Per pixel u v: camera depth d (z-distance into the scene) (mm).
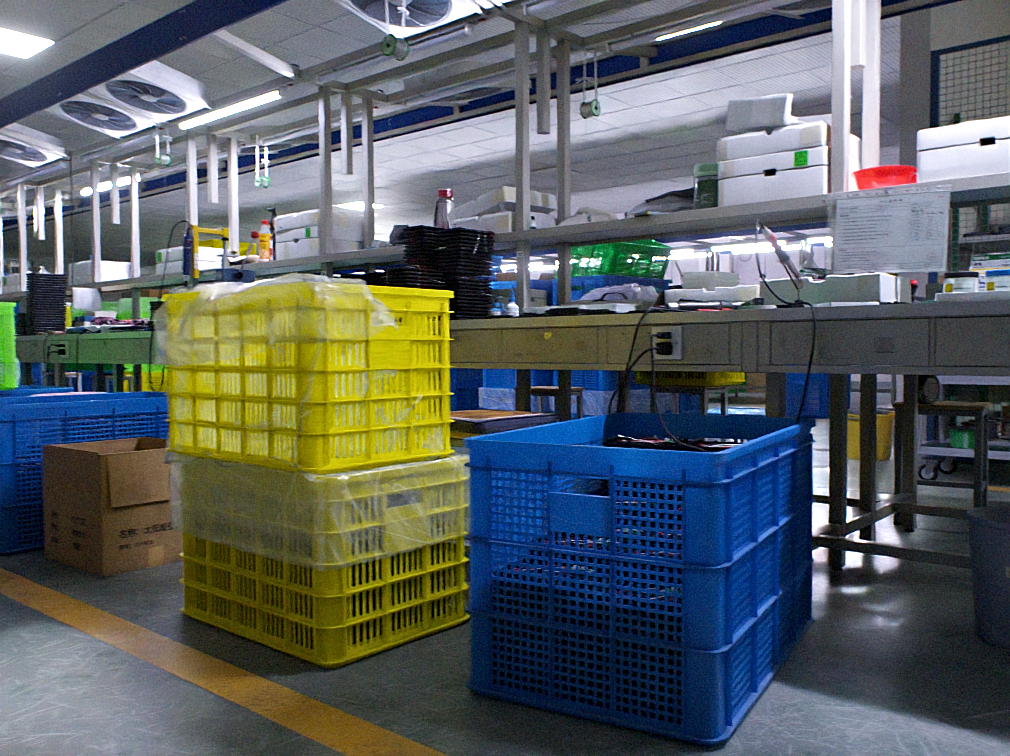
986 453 3232
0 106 4879
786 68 7848
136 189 5863
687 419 2232
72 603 2294
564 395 3533
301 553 1854
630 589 1503
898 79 8194
